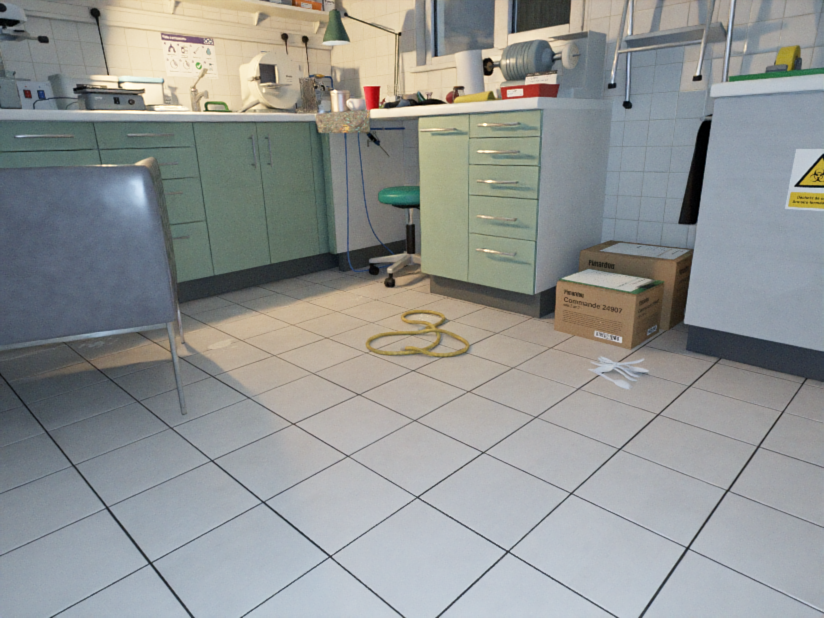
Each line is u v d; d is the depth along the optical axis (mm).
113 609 974
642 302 2020
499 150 2222
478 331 2261
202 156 2642
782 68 1843
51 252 1386
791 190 1633
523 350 2053
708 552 1065
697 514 1168
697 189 1943
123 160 2403
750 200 1711
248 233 2891
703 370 1847
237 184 2796
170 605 978
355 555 1077
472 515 1179
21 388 1856
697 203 1960
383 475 1325
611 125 2510
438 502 1223
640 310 2022
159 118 2446
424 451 1419
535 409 1617
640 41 2240
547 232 2301
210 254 2765
